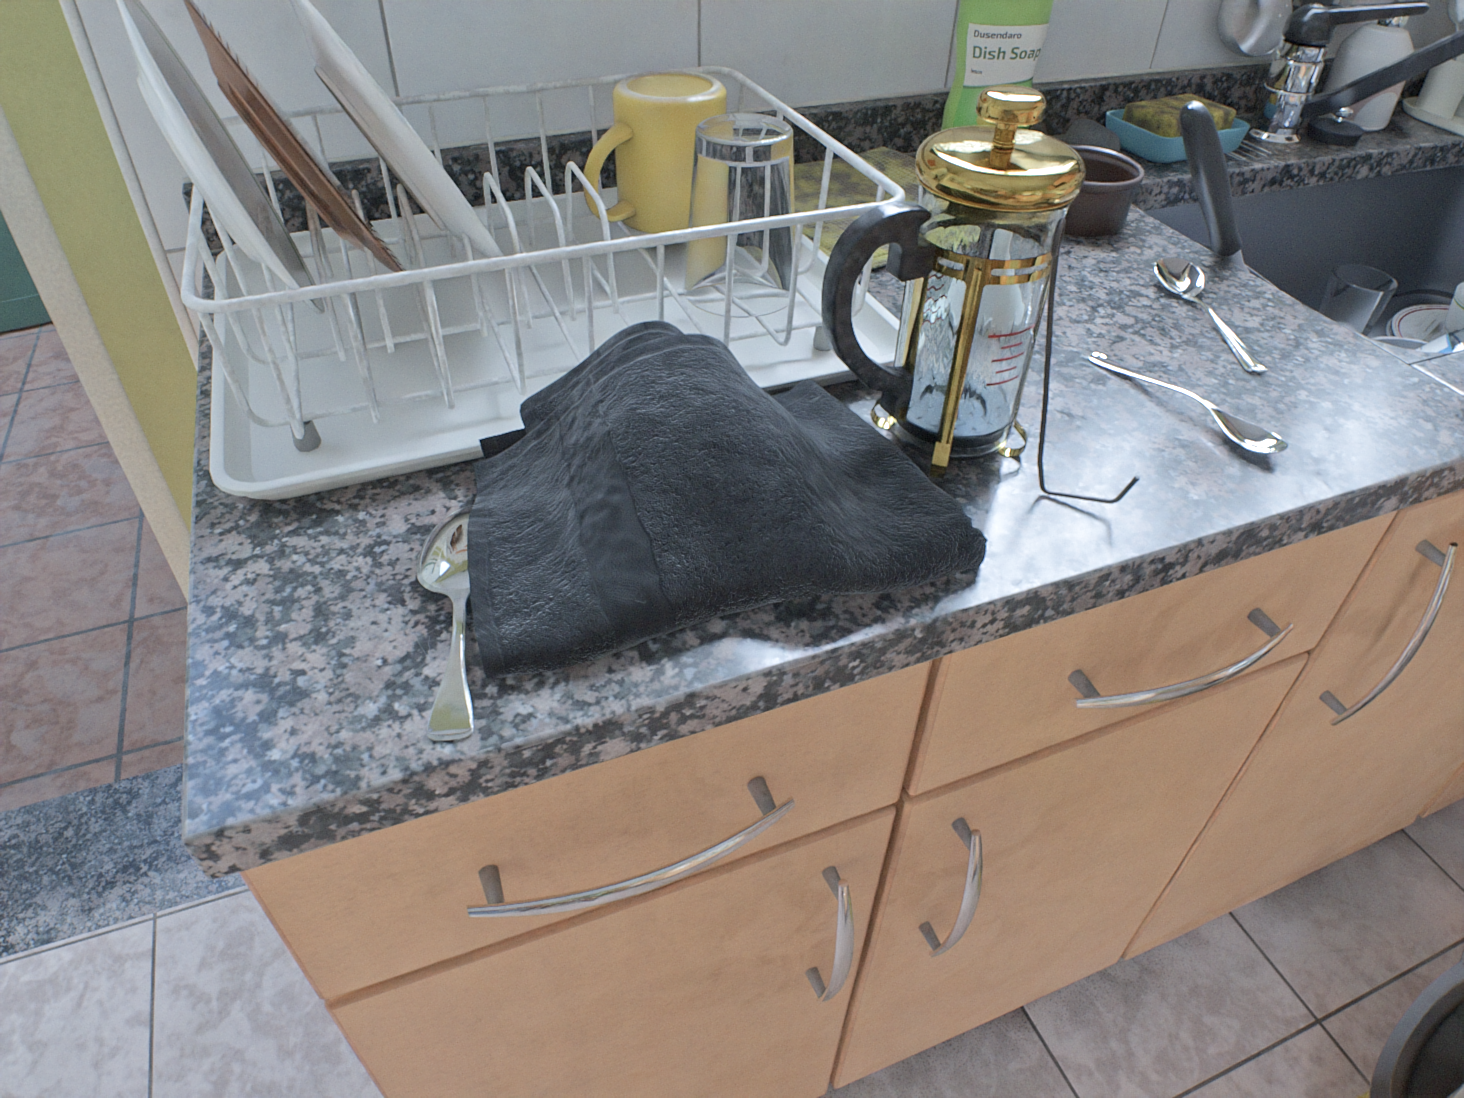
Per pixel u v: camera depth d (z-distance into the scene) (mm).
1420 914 1233
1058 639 533
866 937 721
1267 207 952
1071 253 746
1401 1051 915
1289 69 918
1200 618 584
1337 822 1007
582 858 491
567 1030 612
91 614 1621
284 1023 1117
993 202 421
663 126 644
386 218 765
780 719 479
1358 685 767
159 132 684
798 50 826
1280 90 933
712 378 462
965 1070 1089
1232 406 582
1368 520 590
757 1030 737
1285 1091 1069
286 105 705
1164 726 665
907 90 888
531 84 693
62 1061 1074
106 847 1286
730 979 656
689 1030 686
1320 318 673
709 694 411
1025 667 539
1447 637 781
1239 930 1219
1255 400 588
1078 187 429
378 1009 510
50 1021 1108
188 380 813
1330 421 572
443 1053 570
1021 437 553
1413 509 605
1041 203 421
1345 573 625
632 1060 683
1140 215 808
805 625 437
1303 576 603
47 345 2315
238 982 1152
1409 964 1182
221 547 472
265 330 449
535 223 724
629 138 655
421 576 441
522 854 469
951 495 511
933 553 448
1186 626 583
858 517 456
